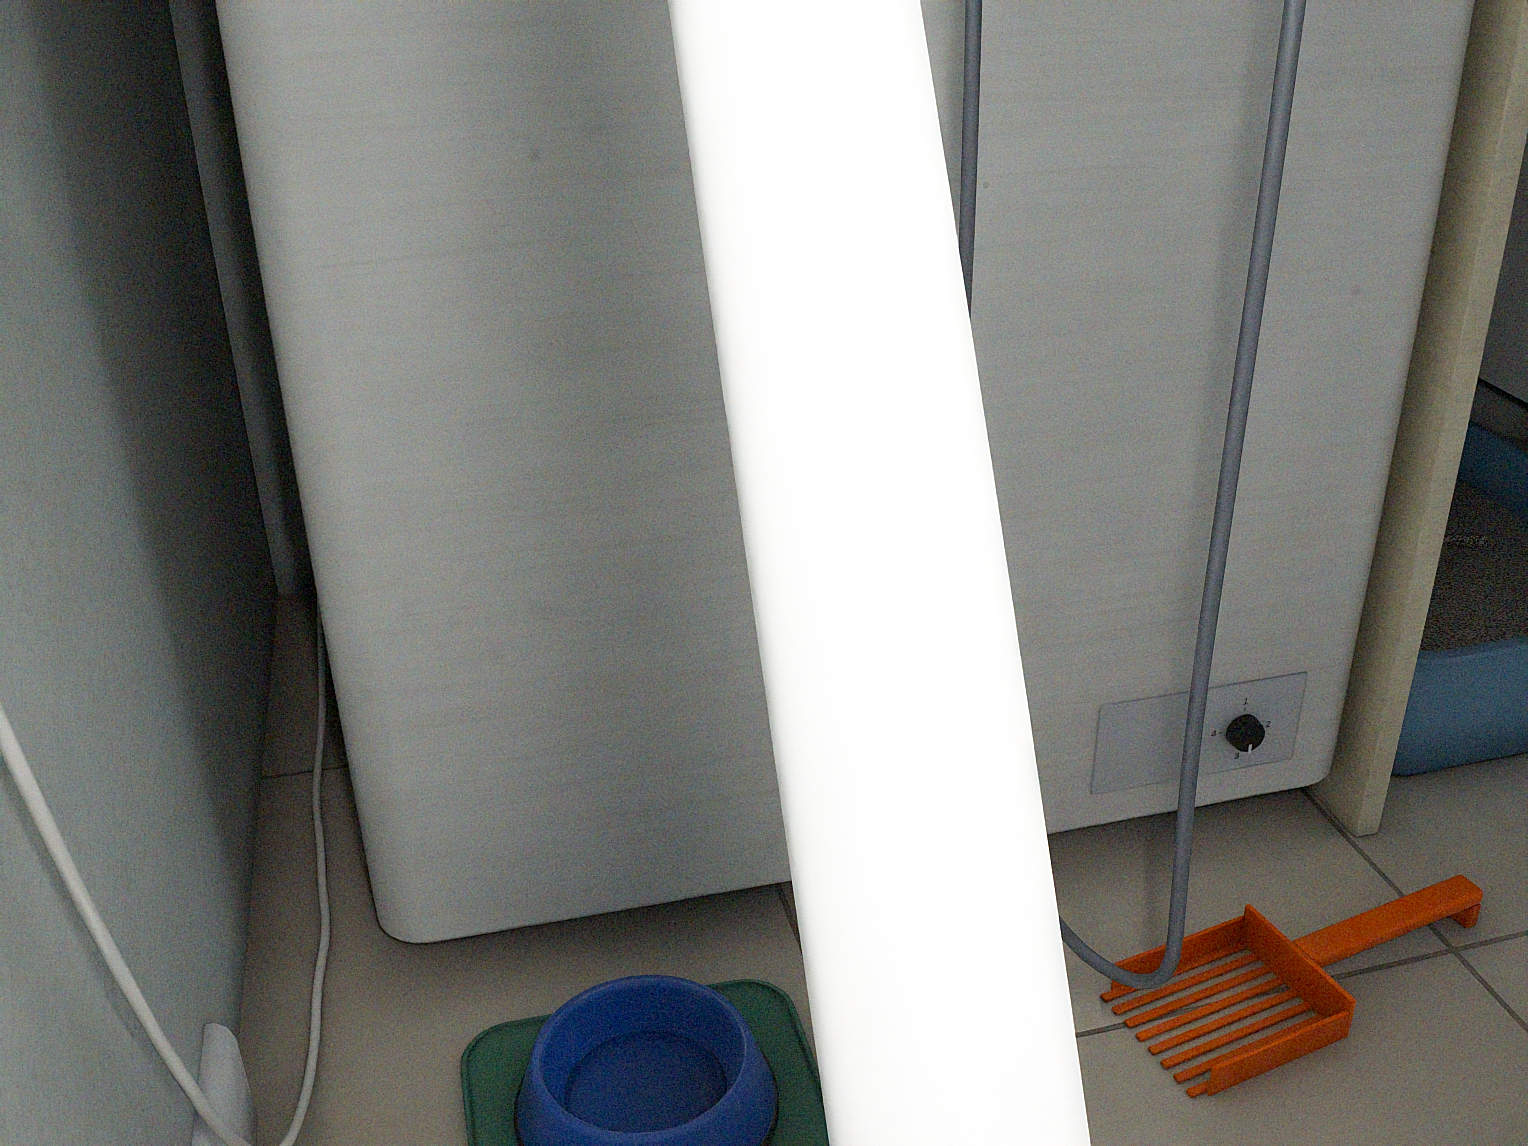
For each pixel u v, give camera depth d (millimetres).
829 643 115
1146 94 746
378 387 718
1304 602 927
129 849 669
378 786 825
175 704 820
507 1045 857
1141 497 859
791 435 116
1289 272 815
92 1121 548
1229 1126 798
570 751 842
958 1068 112
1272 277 814
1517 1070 826
